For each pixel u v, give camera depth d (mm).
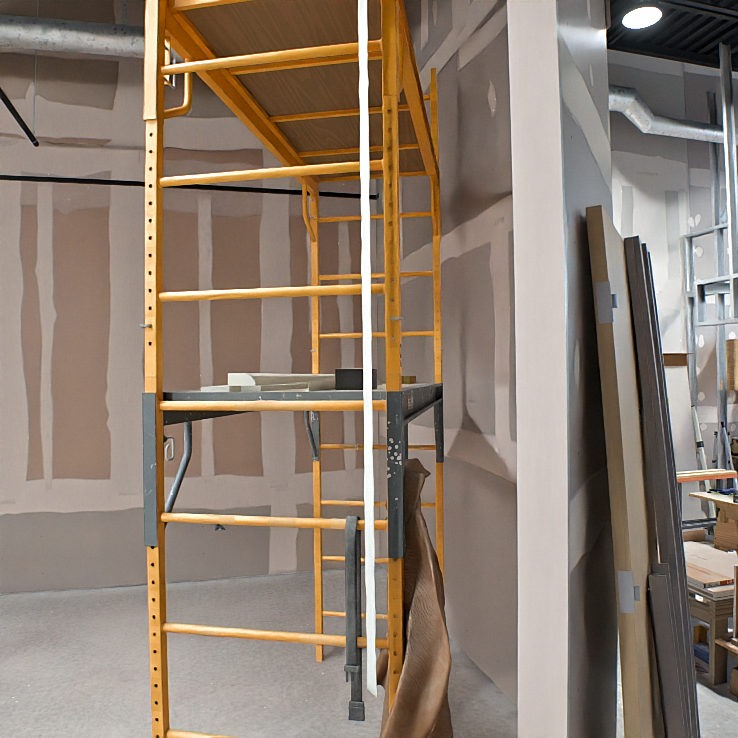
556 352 1527
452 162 3749
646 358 2129
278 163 5197
